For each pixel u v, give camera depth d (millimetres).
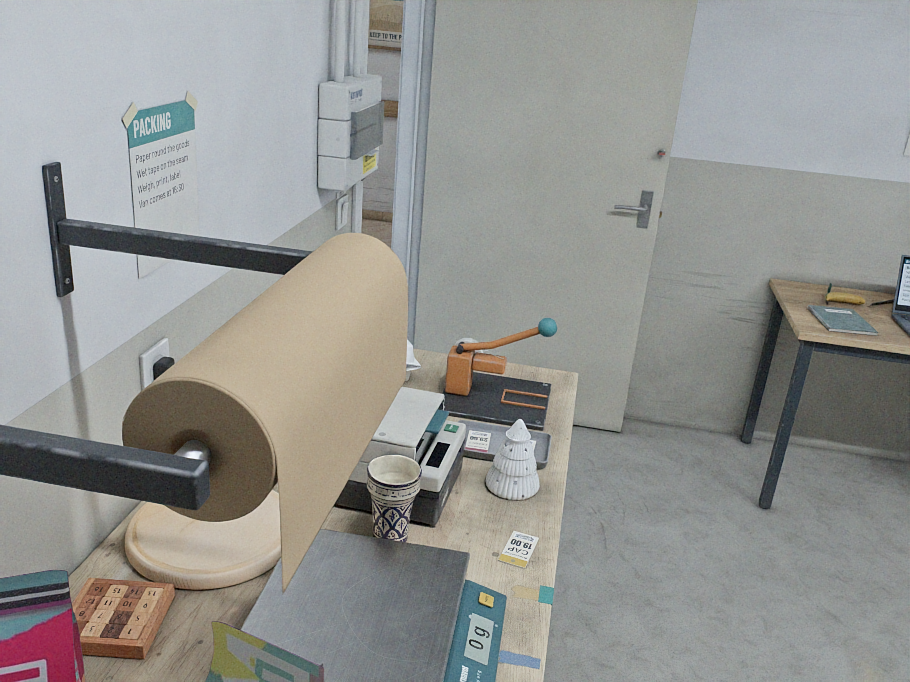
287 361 674
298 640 1087
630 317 3445
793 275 3419
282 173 1865
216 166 1537
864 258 3341
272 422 617
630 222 3299
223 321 1665
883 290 3374
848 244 3333
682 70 3056
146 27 1242
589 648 2430
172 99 1346
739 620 2592
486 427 1738
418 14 3201
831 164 3234
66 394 1175
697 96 3233
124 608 1155
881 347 2839
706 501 3205
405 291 983
